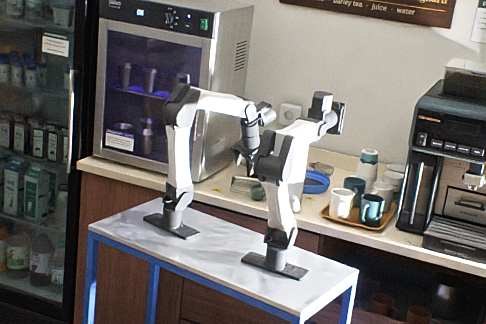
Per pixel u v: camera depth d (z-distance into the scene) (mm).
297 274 2336
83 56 2853
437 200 2657
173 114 2415
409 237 2605
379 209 2629
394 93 3051
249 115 2574
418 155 2559
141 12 2735
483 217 2614
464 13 2885
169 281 2941
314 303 2208
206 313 2912
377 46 3032
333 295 2318
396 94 3049
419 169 2531
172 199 2543
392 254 3193
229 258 2409
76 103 2913
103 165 2926
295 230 2350
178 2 2773
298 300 2208
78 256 3075
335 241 2861
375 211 2626
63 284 3147
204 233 2563
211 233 2569
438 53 2953
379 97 3077
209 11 2657
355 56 3074
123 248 2465
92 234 2525
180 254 2398
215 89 2773
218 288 2289
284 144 2149
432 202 2596
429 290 2881
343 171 3171
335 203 2652
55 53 2905
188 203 2547
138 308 3026
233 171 3024
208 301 2896
